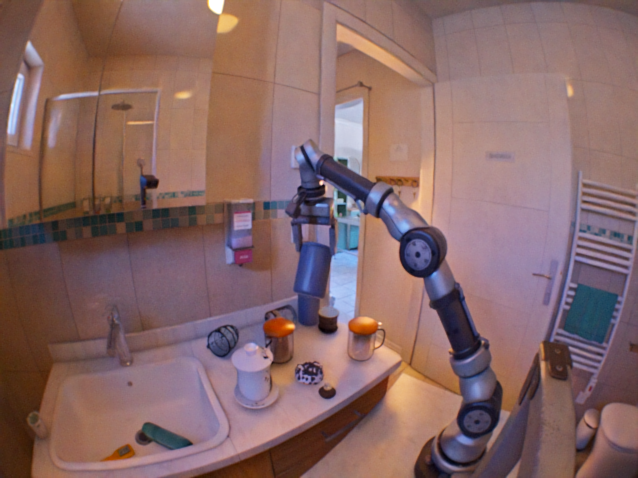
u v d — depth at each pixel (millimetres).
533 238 1059
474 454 308
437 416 558
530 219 1068
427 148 1635
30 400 290
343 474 415
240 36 691
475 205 1362
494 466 137
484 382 320
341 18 932
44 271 402
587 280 837
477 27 1172
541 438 64
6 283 282
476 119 1271
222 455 366
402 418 572
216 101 699
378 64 1955
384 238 2144
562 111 795
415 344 1861
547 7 682
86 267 508
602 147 680
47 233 405
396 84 1846
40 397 333
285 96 850
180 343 715
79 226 482
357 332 680
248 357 511
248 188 826
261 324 900
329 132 999
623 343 542
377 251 2220
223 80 697
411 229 388
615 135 578
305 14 822
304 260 624
